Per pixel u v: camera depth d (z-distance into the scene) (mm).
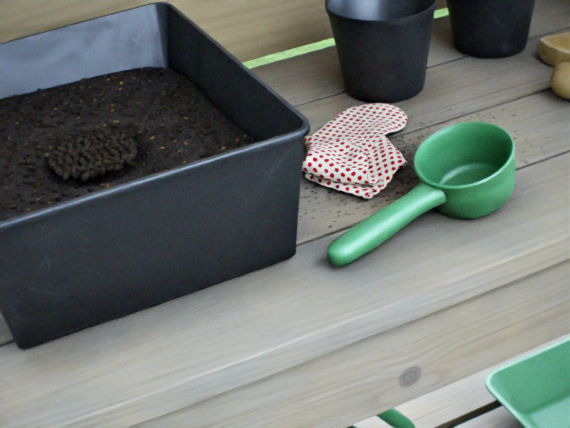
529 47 1303
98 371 857
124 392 833
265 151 873
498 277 941
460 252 952
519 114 1160
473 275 926
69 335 900
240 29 1308
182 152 987
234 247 921
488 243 960
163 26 1159
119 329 902
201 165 846
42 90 1126
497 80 1234
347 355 916
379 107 1189
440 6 1421
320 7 1342
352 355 918
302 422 931
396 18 1248
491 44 1268
